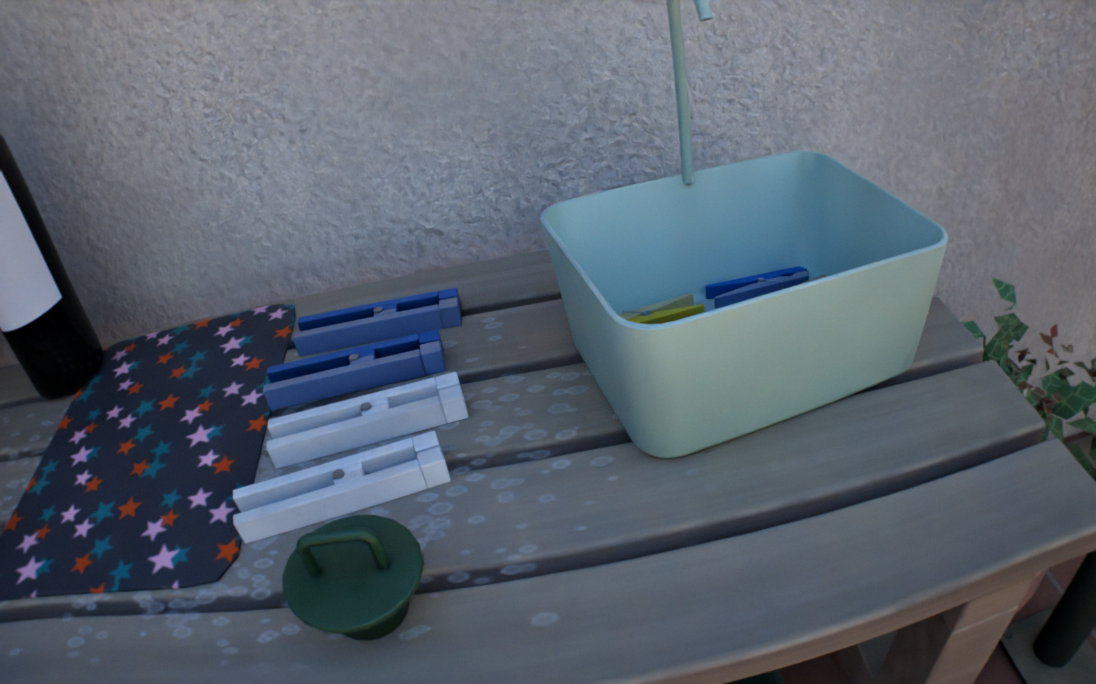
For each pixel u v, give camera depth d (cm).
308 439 40.8
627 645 29.2
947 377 39.4
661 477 37.0
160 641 31.1
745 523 34.6
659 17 53.5
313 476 38.1
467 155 58.3
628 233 45.8
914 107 59.3
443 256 63.0
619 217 45.2
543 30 53.3
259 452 42.4
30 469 43.8
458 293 52.5
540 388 44.4
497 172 59.4
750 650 27.9
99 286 59.7
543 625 30.7
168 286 60.9
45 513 39.4
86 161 53.0
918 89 58.3
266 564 35.2
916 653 37.3
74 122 50.9
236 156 55.5
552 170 59.9
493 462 40.8
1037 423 34.8
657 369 33.5
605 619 30.5
